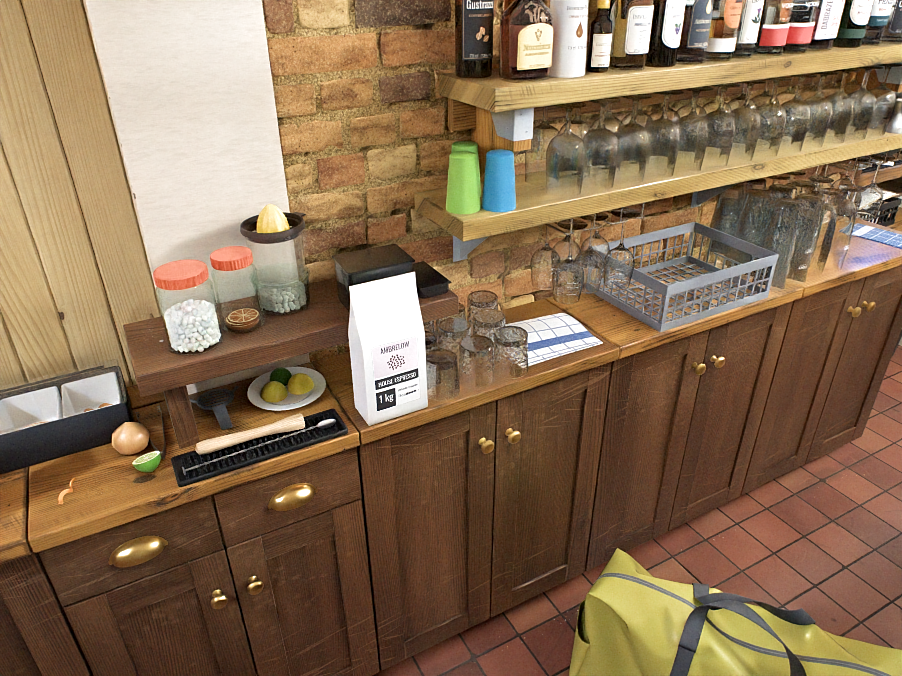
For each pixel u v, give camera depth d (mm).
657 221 1947
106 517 1149
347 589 1551
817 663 1516
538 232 1750
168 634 1364
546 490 1765
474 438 1534
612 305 1806
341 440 1323
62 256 1322
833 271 1978
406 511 1543
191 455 1274
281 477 1318
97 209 1316
